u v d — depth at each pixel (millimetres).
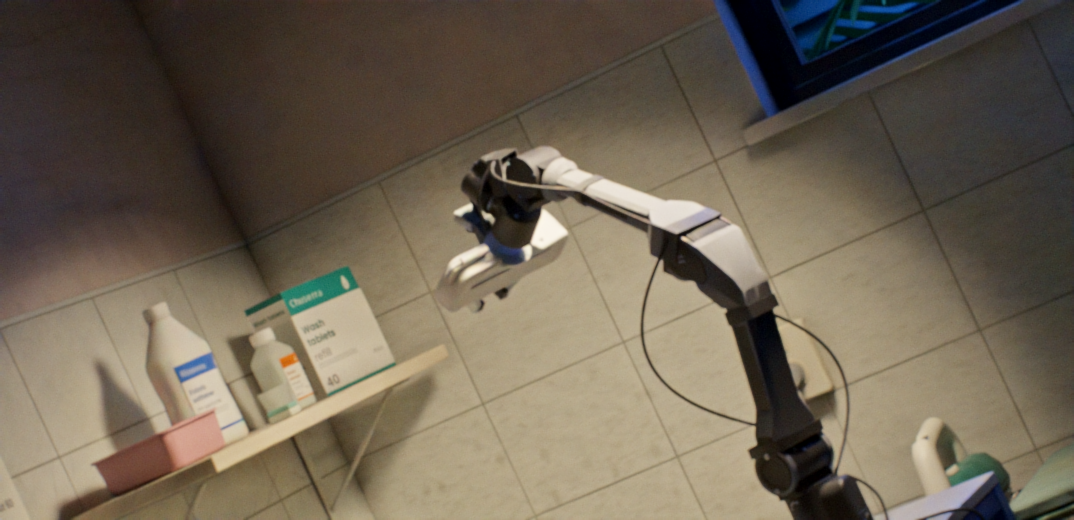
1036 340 4022
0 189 3872
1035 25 3957
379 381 4049
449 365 4336
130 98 4294
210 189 4397
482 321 4307
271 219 4403
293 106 4362
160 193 4254
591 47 4184
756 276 3429
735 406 4189
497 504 4343
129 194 4172
